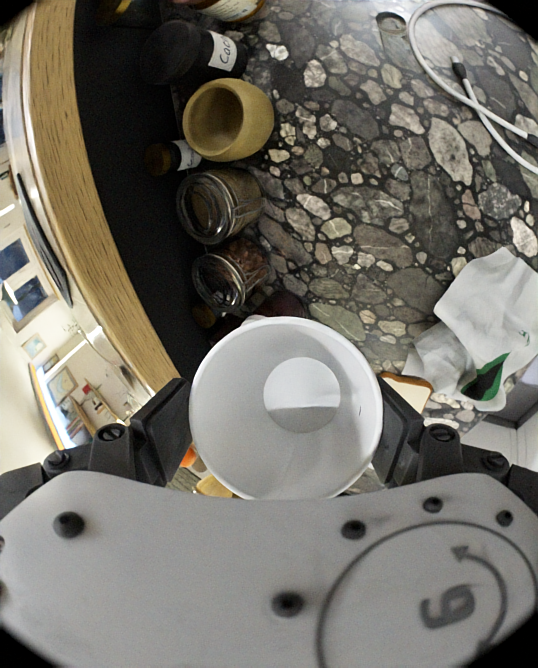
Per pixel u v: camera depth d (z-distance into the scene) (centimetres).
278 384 16.6
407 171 18.2
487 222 15.5
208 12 7.5
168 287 38.8
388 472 6.0
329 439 12.2
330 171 23.2
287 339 11.3
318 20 8.2
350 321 36.1
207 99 18.6
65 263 13.5
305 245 32.1
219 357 9.8
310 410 15.6
